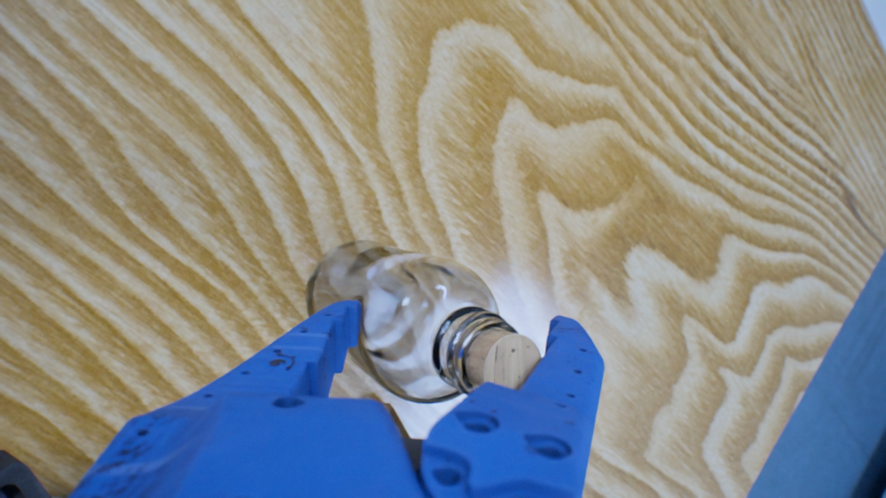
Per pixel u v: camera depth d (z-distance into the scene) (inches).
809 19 12.77
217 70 7.49
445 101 8.99
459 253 9.36
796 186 13.14
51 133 6.76
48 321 6.92
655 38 10.82
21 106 6.61
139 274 7.30
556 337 5.39
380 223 8.70
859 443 73.89
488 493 2.78
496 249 9.68
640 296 11.28
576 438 3.19
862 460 74.57
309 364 4.73
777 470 66.65
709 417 12.54
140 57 7.09
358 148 8.43
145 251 7.31
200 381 7.75
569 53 9.97
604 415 11.15
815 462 69.92
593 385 4.65
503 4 9.29
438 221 9.14
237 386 4.29
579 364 4.92
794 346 13.68
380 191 8.65
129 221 7.20
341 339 5.53
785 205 13.03
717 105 11.74
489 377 5.01
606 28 10.28
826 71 13.22
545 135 9.91
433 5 8.75
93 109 6.92
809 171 13.30
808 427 68.62
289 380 4.41
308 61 7.99
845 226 14.14
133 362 7.37
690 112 11.42
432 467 2.94
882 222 14.84
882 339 74.05
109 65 6.95
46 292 6.89
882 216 14.81
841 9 13.23
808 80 12.96
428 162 8.96
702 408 12.42
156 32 7.14
